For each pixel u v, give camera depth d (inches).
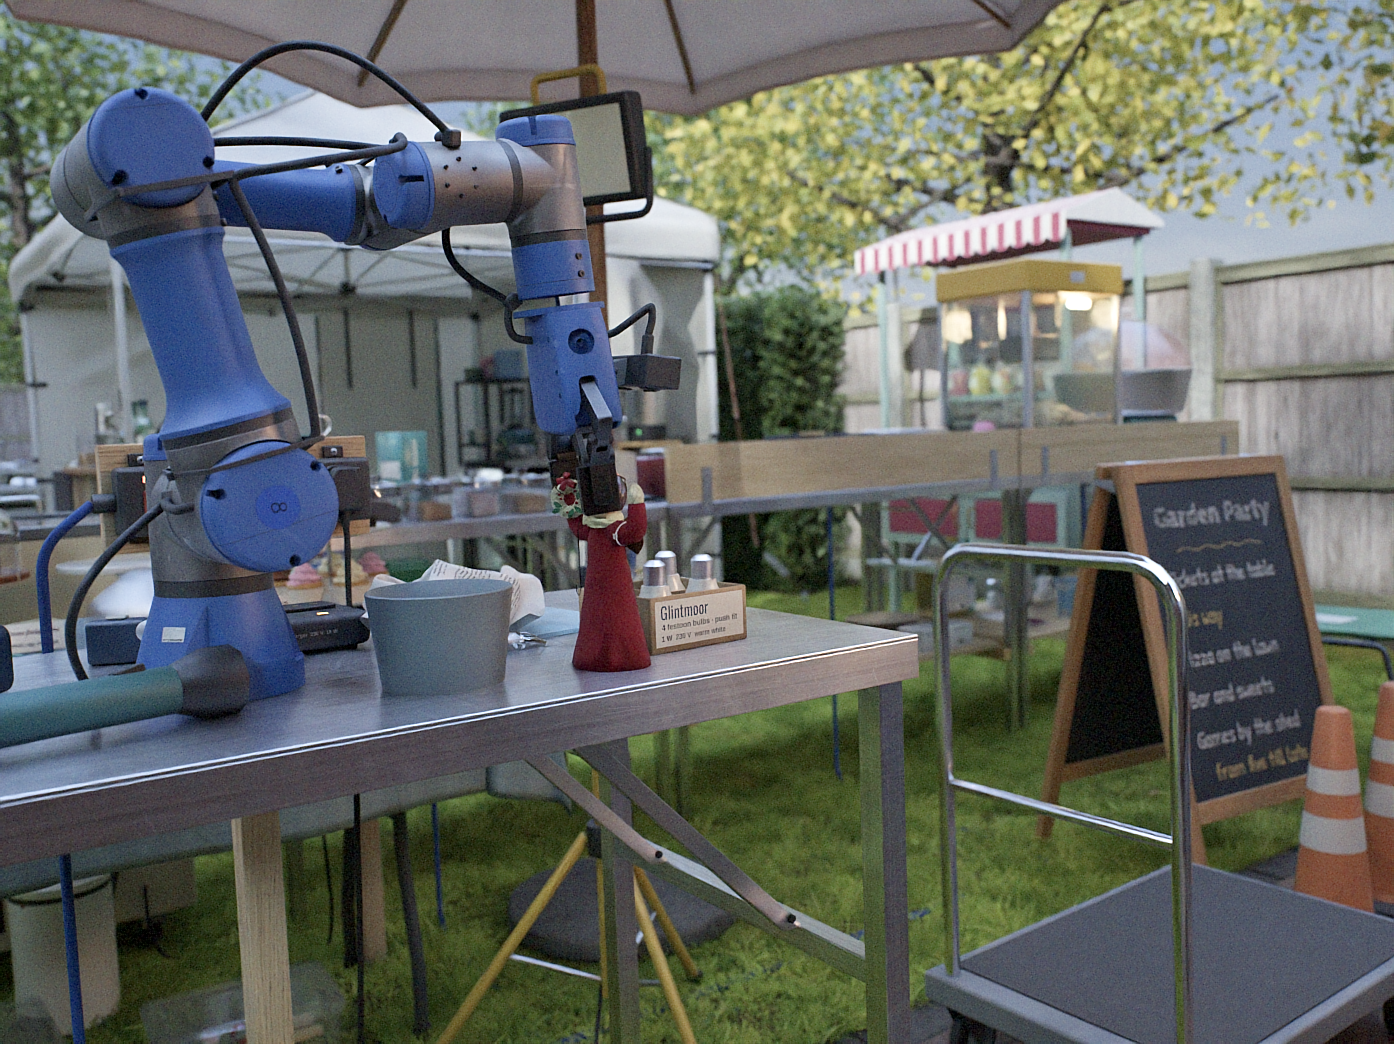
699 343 271.46
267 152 227.70
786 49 138.10
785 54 139.07
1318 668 112.04
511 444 310.91
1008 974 75.59
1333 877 91.23
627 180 72.90
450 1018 86.56
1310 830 92.51
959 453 146.41
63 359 300.06
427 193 35.26
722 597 43.39
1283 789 106.99
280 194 37.00
